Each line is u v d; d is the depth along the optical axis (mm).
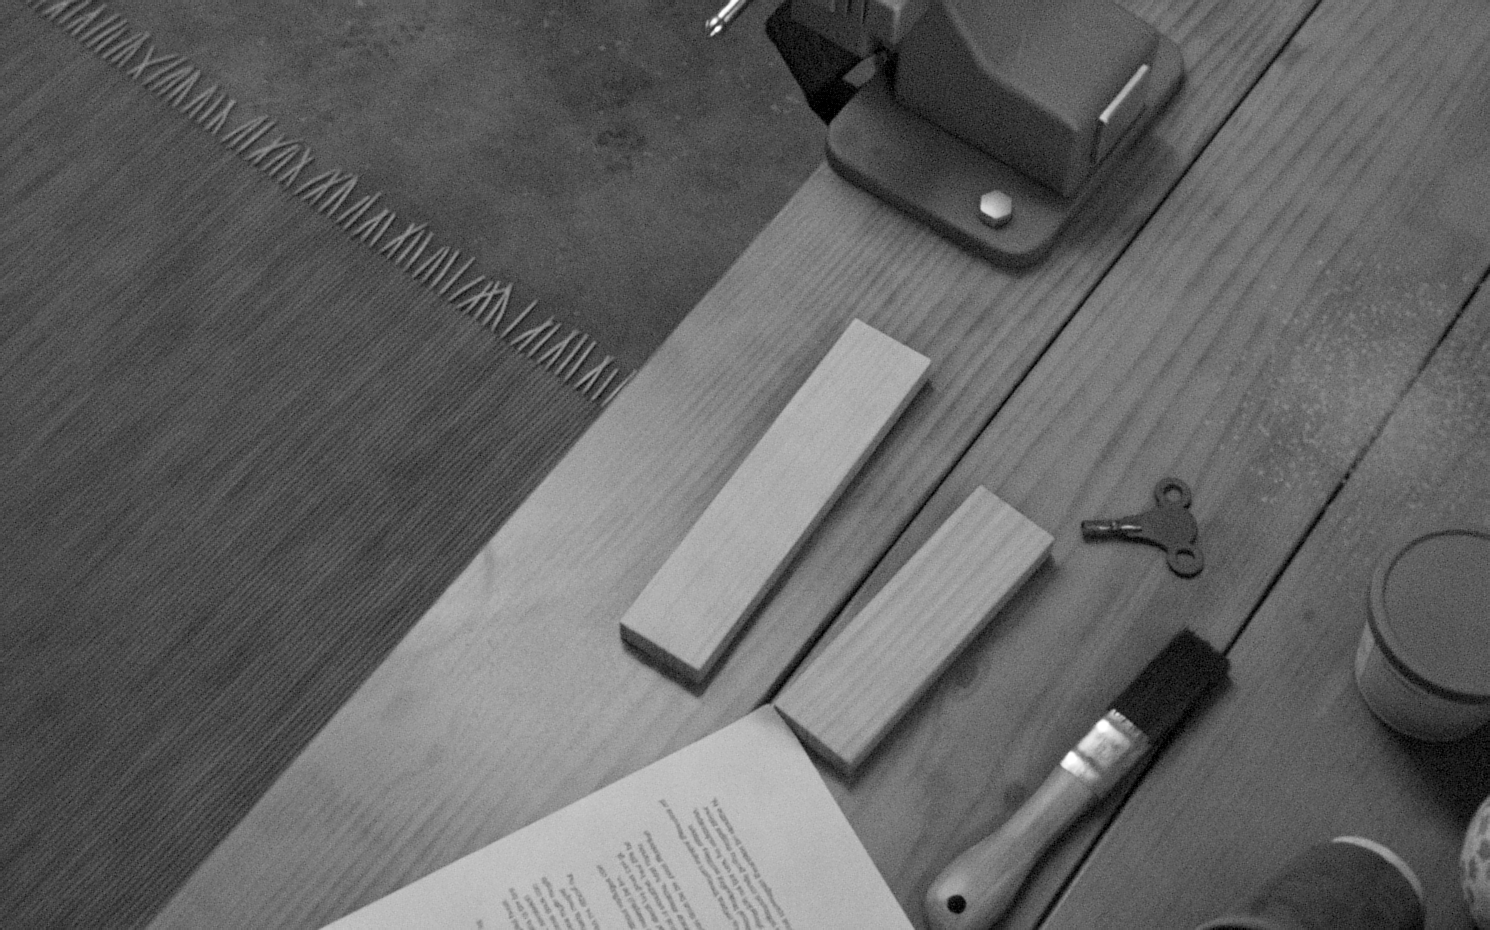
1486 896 982
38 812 1978
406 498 2130
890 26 1126
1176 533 1118
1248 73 1259
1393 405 1159
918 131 1218
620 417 1148
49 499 2125
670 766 1058
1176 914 1029
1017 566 1093
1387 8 1282
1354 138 1238
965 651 1089
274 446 2155
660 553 1112
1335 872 970
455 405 2179
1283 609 1102
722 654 1087
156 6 2414
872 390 1139
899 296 1185
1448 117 1246
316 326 2219
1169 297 1187
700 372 1162
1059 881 1035
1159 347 1173
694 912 1025
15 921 1931
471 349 2209
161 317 2222
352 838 1041
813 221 1207
